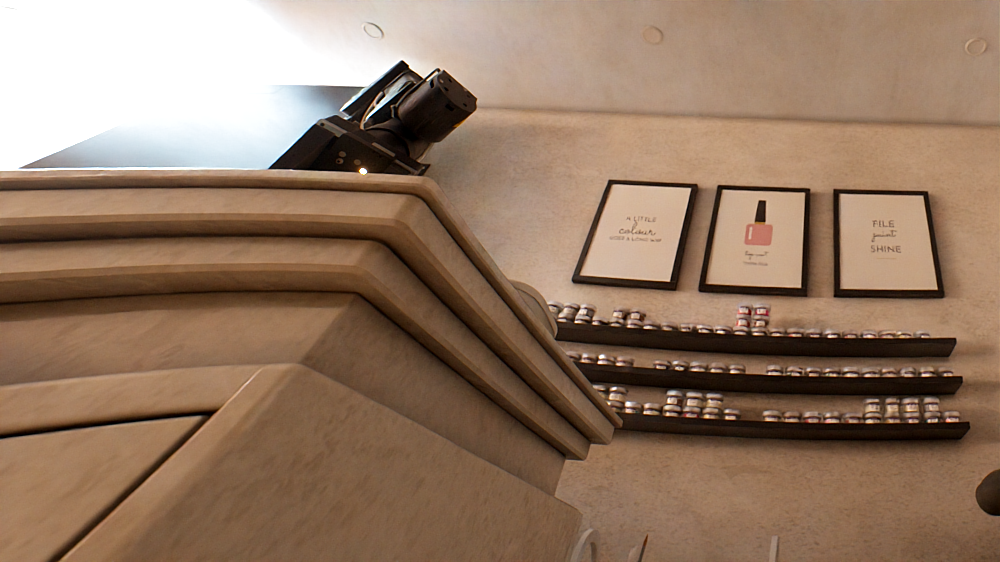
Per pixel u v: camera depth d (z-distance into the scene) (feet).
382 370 1.001
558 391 1.544
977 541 3.891
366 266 0.904
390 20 6.608
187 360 0.846
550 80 7.329
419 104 1.762
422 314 1.042
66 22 6.690
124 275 0.886
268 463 0.723
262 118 6.222
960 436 4.442
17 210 0.912
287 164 1.364
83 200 0.927
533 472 1.590
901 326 5.384
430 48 6.934
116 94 7.570
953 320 5.445
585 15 6.592
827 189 6.811
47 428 0.710
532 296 1.670
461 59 7.069
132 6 6.493
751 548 3.816
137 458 0.669
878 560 3.785
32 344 0.876
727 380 4.574
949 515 4.029
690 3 6.483
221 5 6.453
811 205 6.601
